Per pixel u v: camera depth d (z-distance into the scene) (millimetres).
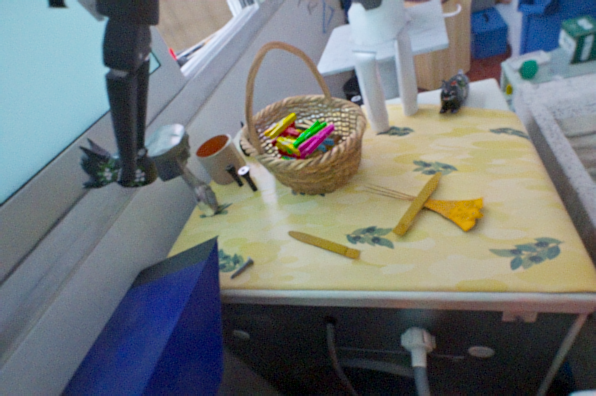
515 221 393
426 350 421
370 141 612
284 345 589
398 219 456
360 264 424
